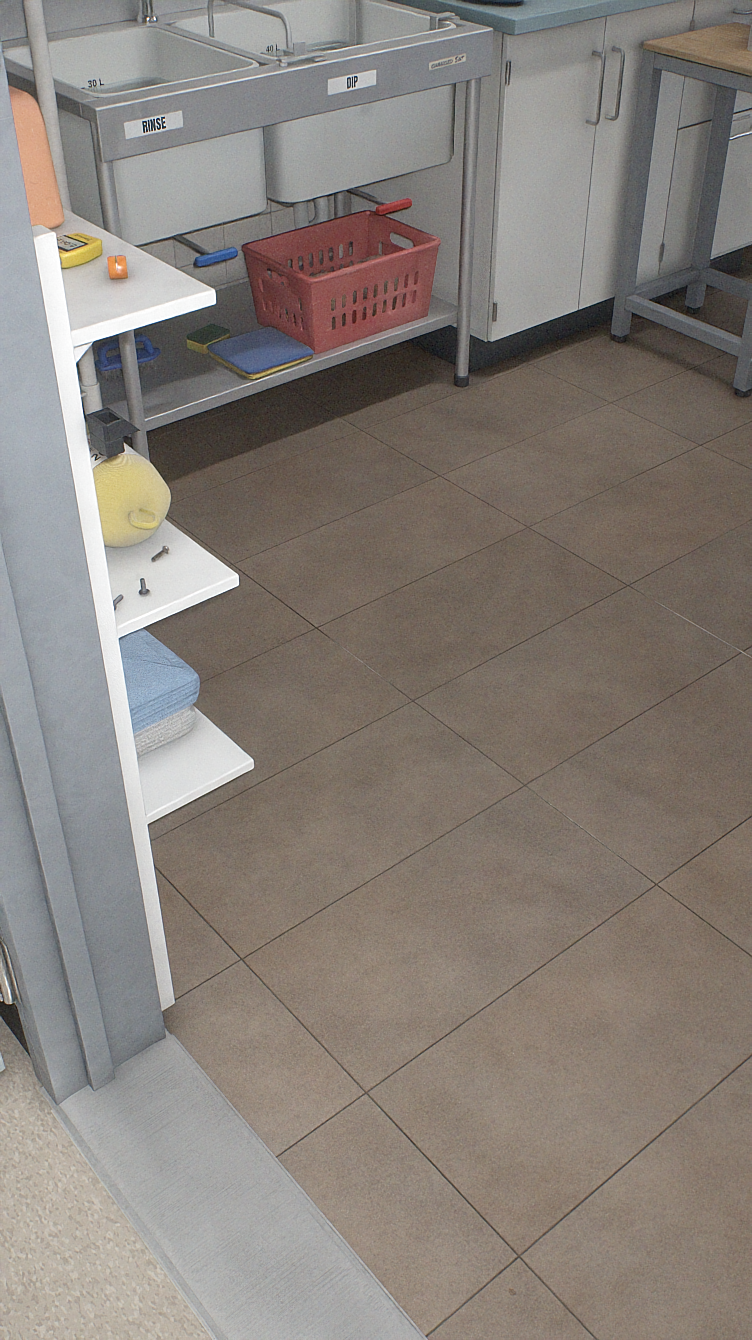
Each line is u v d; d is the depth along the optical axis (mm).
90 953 1661
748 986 1928
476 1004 1903
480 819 2202
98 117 2446
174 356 3169
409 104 2977
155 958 1798
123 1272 1589
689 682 2493
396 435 3272
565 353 3651
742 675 2510
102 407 2840
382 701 2448
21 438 1238
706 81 3147
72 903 1572
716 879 2095
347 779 2280
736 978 1940
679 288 3976
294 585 2749
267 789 2260
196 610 2678
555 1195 1668
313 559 2828
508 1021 1879
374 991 1921
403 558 2831
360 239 3421
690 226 3743
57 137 2480
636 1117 1757
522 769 2300
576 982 1934
